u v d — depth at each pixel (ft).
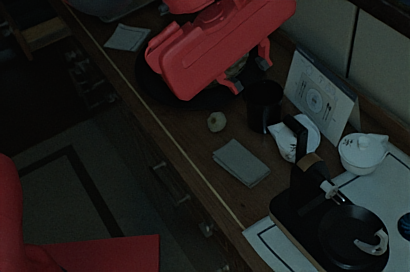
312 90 3.529
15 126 8.015
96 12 1.590
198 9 1.811
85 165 7.307
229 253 3.463
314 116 3.586
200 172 3.420
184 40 1.869
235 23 1.940
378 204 3.109
